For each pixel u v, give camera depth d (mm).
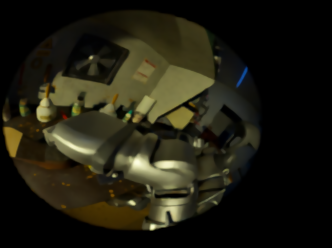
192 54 293
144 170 56
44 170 131
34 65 164
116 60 436
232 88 1291
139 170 57
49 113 284
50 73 270
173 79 661
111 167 67
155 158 67
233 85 1138
